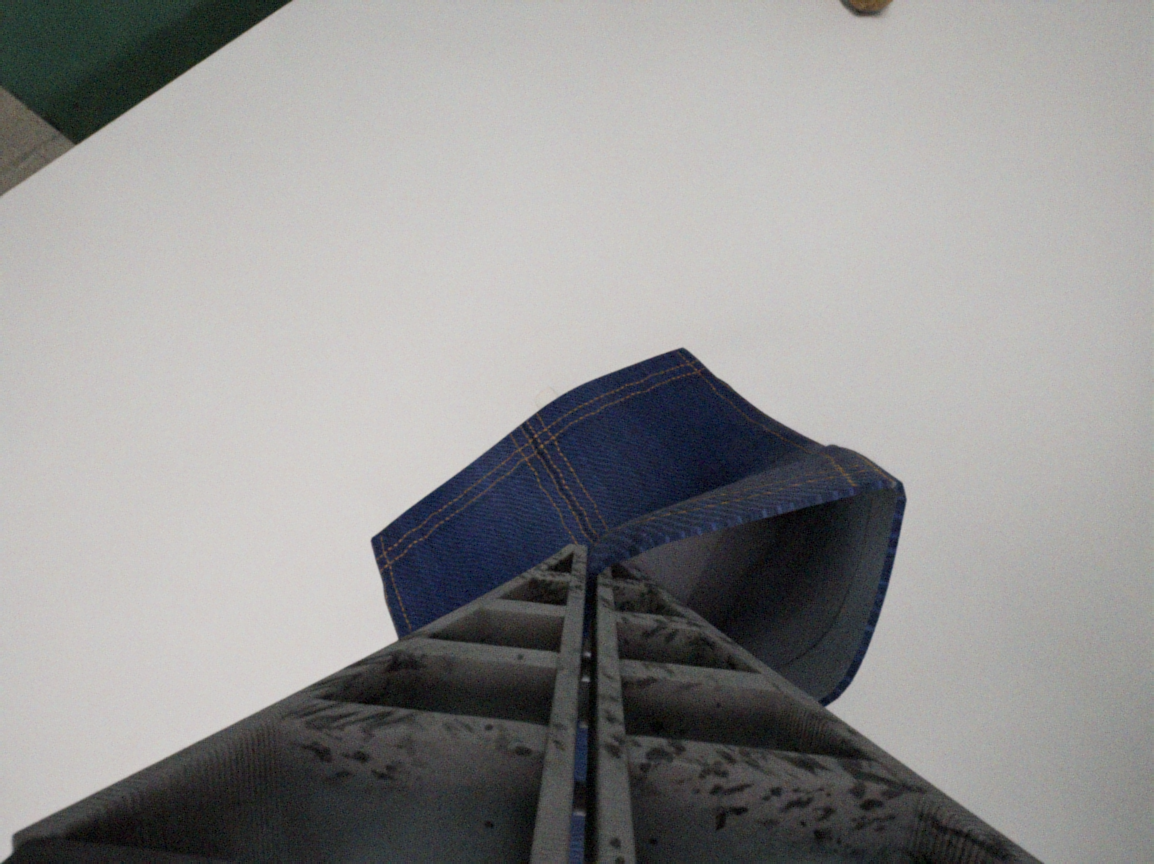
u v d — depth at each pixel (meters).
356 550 0.216
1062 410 0.215
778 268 0.245
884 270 0.241
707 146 0.270
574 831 0.178
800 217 0.253
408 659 0.056
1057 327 0.227
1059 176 0.251
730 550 0.192
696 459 0.209
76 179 0.292
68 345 0.258
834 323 0.234
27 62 0.333
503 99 0.290
